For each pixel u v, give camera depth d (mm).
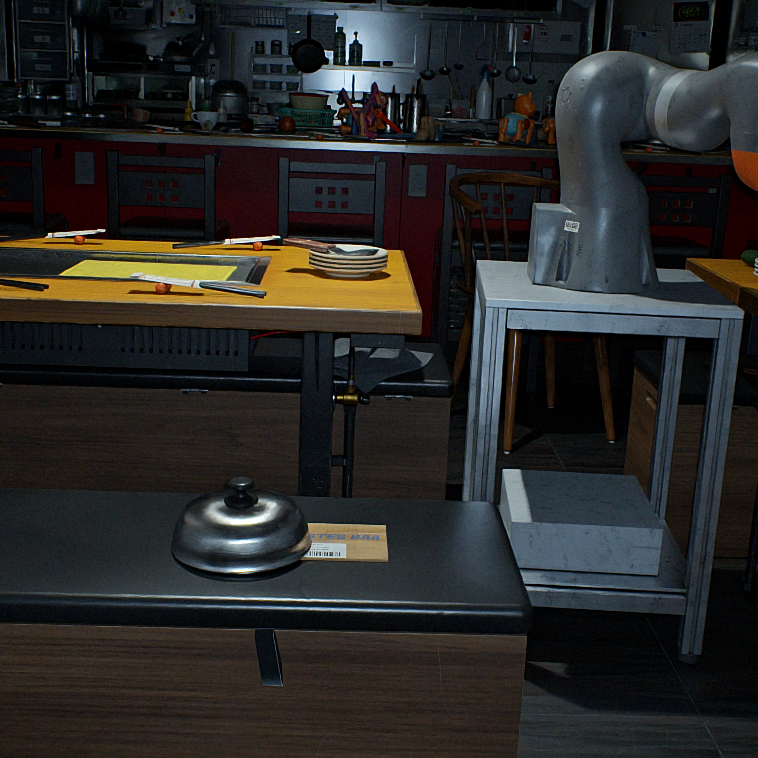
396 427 2606
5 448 2594
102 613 1454
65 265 2326
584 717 2010
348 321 1941
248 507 1574
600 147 2100
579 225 2157
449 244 3962
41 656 1476
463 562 1595
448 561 1595
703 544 2153
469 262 3539
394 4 6626
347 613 1464
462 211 3707
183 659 1483
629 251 2147
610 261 2139
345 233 4032
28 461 2604
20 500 1755
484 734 1524
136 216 4268
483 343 2064
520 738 1937
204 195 3889
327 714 1510
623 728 1980
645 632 2334
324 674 1494
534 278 2197
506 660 1496
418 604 1472
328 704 1506
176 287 2064
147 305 1924
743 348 2325
